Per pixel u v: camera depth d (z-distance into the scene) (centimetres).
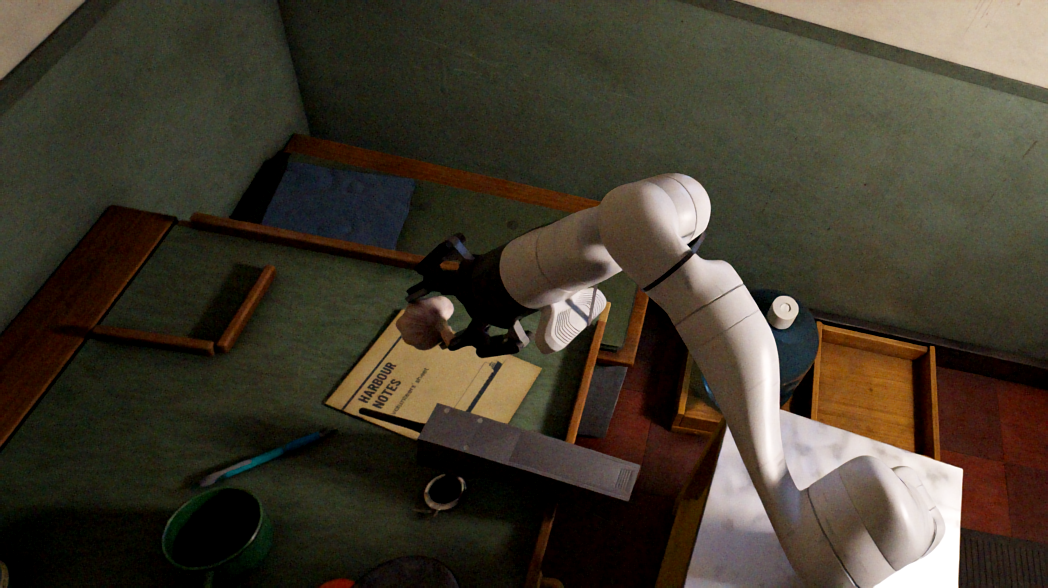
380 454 106.9
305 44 153.8
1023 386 232.3
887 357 220.5
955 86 150.7
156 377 105.5
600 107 161.0
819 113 158.3
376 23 148.6
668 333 210.0
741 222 186.9
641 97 158.1
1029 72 147.0
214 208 143.5
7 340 104.0
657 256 68.8
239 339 110.6
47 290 108.3
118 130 114.5
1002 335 217.5
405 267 122.3
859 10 138.8
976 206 177.0
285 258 118.7
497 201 165.0
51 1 98.1
